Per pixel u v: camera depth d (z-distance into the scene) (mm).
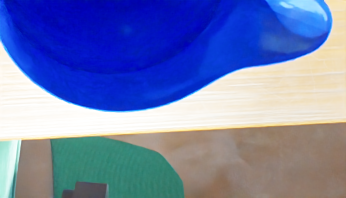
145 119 431
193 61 302
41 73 296
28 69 290
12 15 348
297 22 288
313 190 798
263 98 432
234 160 782
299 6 286
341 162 792
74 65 332
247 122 436
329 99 435
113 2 386
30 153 767
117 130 431
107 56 349
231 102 431
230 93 430
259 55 289
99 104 295
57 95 290
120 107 295
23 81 418
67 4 385
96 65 338
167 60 313
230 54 293
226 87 428
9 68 415
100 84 306
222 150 776
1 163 669
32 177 776
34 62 298
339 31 423
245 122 436
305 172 791
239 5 305
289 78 429
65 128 429
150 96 298
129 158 773
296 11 288
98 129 430
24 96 421
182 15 350
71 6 384
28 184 779
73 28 370
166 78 303
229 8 308
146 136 766
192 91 290
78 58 344
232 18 304
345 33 424
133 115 429
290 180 791
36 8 372
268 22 294
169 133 766
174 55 314
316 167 790
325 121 440
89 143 765
